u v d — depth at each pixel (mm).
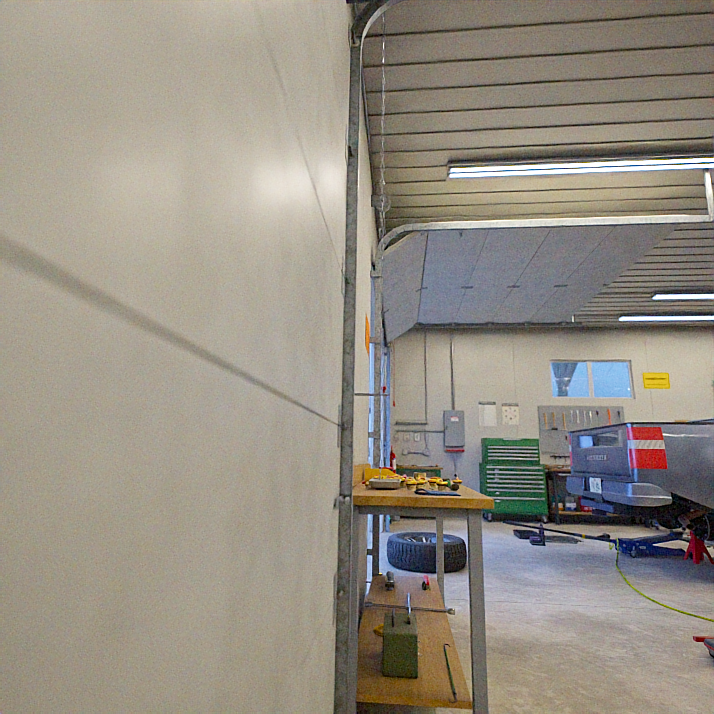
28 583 273
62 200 301
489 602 3533
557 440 8733
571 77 3215
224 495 577
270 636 778
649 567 4827
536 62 3099
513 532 6748
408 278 5203
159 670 421
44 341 286
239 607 629
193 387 491
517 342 9206
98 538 337
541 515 8046
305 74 1070
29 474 274
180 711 461
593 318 8573
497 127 3712
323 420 1310
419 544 4458
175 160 452
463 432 8837
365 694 1718
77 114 315
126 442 371
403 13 2776
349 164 1924
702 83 3243
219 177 562
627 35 2890
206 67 525
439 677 1862
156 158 417
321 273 1281
